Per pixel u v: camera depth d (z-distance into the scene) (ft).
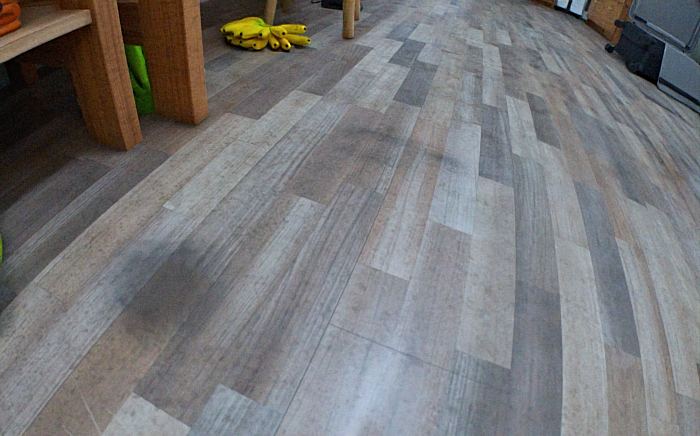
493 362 1.013
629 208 1.639
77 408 0.852
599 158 2.000
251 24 2.777
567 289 1.220
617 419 0.856
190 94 1.724
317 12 3.831
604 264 1.323
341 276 1.219
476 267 1.276
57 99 2.098
